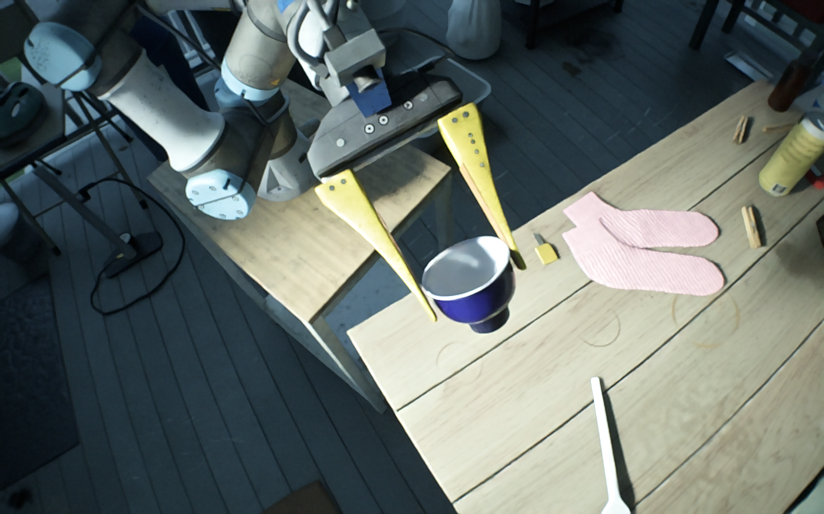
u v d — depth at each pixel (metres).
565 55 2.002
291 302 0.675
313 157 0.332
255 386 1.350
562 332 0.601
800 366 0.551
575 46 2.031
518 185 1.655
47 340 1.448
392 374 0.587
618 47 2.022
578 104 1.843
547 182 1.656
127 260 1.581
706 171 0.717
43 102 1.361
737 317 0.591
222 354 1.404
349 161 0.344
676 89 1.872
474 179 0.343
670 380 0.559
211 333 1.440
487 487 0.514
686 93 1.859
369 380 1.194
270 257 0.715
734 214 0.674
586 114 1.814
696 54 1.990
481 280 0.380
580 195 0.705
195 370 1.381
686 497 0.489
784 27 1.907
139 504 1.184
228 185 0.561
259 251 0.721
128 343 1.435
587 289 0.628
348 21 0.327
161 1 0.454
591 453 0.524
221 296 1.504
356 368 0.918
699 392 0.548
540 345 0.594
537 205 1.609
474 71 1.970
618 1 2.111
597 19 2.137
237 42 0.390
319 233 0.731
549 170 1.682
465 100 1.840
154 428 1.294
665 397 0.549
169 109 0.490
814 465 0.489
